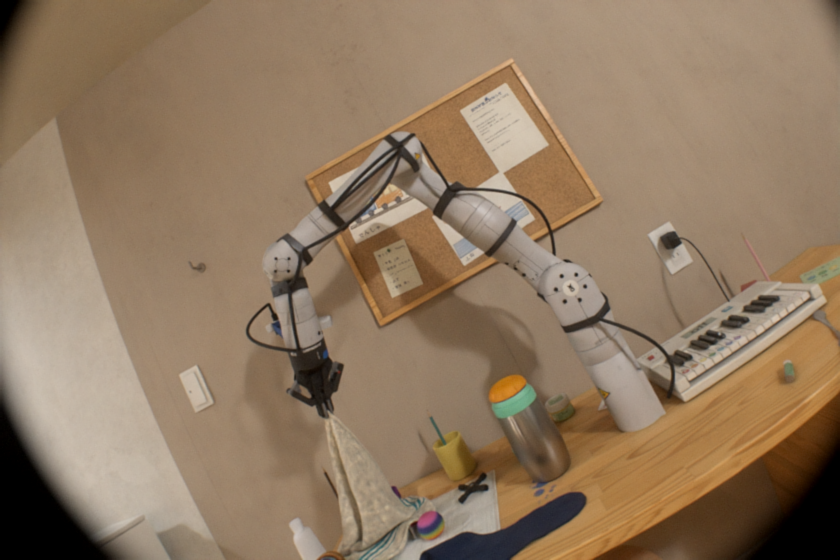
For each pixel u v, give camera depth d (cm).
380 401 103.6
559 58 110.3
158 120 121.5
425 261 105.7
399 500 83.0
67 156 124.3
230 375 108.6
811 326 64.3
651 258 101.1
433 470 100.0
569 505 58.9
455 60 113.4
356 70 116.2
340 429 79.7
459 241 105.3
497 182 106.3
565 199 104.0
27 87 109.8
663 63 107.1
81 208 120.9
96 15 105.5
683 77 106.0
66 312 117.0
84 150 123.6
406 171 81.0
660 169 103.6
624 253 102.0
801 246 96.9
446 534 68.7
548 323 101.8
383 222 108.2
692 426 60.7
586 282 72.8
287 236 74.2
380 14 117.8
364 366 105.2
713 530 90.0
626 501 53.1
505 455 88.3
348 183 78.9
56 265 119.6
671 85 106.1
